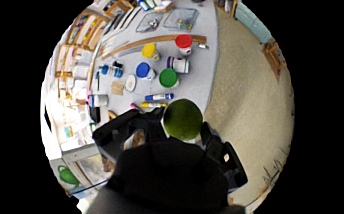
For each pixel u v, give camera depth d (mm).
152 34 285
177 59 223
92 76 567
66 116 1365
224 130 852
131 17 291
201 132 116
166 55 283
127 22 309
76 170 63
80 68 1037
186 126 96
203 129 112
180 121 98
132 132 79
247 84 640
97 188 136
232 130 808
